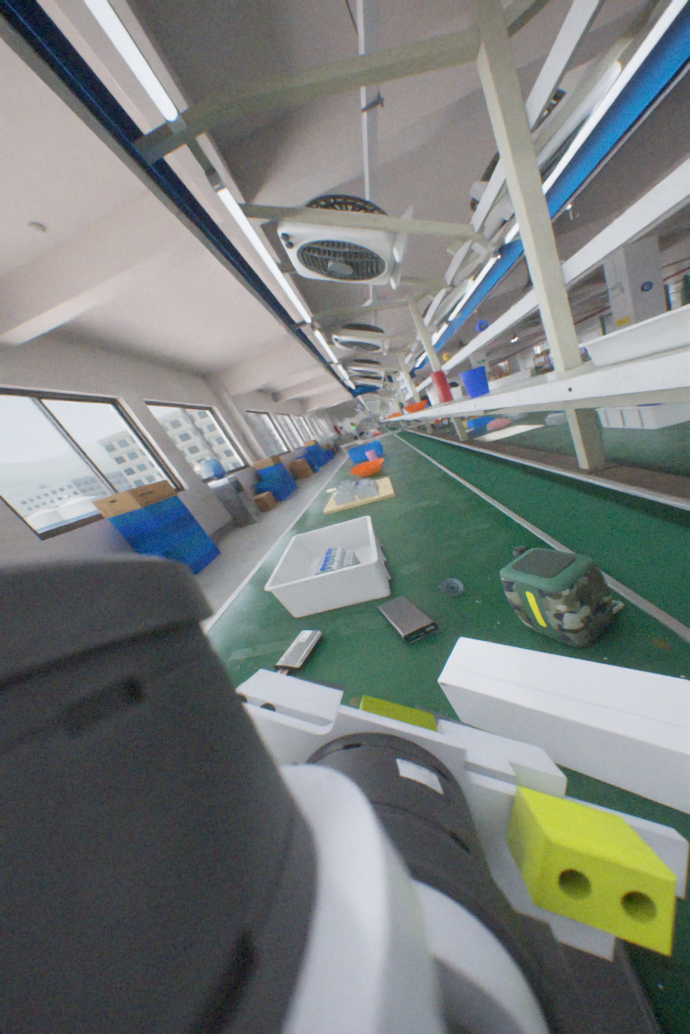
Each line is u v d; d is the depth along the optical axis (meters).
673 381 0.268
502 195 0.902
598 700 0.219
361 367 3.433
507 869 0.096
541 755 0.130
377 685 0.384
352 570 0.541
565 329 0.714
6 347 2.971
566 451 1.120
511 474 1.057
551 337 0.738
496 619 0.429
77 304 2.688
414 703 0.345
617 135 1.029
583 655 0.338
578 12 0.436
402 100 1.959
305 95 0.617
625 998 0.145
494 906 0.060
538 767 0.120
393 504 1.150
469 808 0.102
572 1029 0.055
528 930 0.070
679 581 0.395
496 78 0.568
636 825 0.111
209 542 3.643
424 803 0.081
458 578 0.554
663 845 0.108
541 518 0.678
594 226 5.283
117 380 4.269
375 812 0.073
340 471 2.660
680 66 0.804
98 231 2.388
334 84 0.602
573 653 0.344
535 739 0.249
